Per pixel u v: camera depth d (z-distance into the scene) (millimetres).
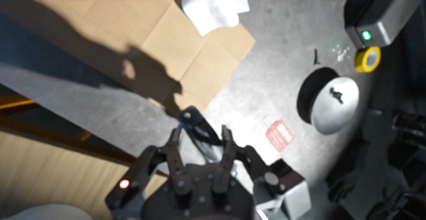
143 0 198
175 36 221
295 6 273
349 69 359
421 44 369
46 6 172
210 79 255
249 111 304
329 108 355
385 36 283
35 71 189
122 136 242
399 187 644
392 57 397
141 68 219
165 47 221
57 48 189
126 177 109
